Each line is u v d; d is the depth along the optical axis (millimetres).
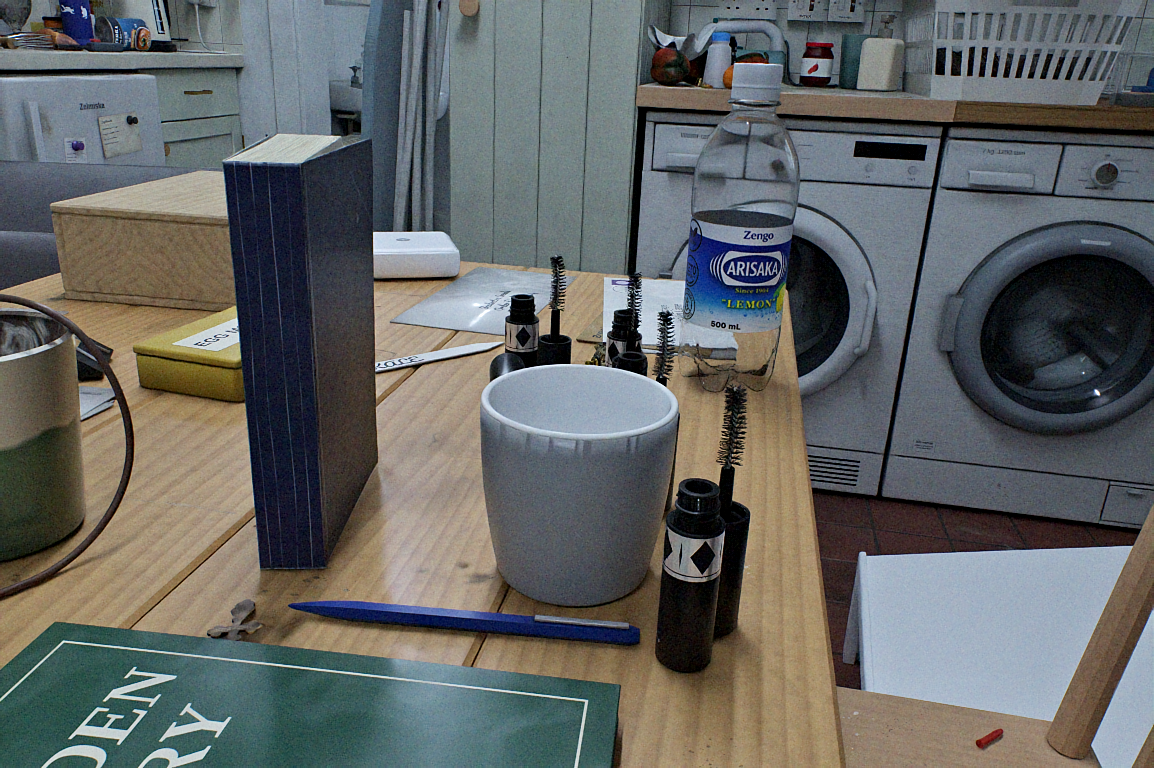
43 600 374
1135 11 1698
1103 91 1967
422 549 423
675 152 1913
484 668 344
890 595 1371
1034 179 1798
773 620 381
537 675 317
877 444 2044
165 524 435
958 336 1891
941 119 1771
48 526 405
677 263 1965
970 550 1908
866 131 1830
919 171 1833
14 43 2142
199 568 400
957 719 751
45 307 403
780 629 375
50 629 331
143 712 293
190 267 757
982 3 1700
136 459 499
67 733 283
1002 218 1836
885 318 1947
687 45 1914
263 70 2974
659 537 442
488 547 427
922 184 1840
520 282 906
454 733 289
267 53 2953
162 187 860
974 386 1915
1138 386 1855
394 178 2154
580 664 348
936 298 1913
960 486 2042
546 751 283
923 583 1384
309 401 373
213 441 525
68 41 2319
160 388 594
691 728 318
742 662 354
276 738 284
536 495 356
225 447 518
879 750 713
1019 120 1746
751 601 394
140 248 758
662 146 1914
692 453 537
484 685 311
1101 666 692
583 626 359
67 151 2199
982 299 1850
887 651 1245
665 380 445
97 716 291
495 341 726
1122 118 1712
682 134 1898
